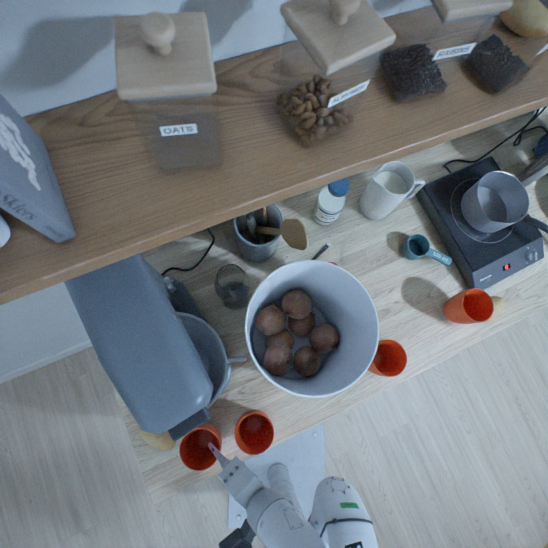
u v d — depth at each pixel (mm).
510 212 959
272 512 550
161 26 273
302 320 831
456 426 1783
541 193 1076
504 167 1085
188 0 374
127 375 499
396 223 1001
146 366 504
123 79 287
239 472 607
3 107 331
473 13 352
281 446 1669
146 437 769
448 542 1652
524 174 1029
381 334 922
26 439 1578
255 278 924
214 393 734
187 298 860
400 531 1643
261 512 557
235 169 428
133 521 1546
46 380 1644
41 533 1499
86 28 357
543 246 1033
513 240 961
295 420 852
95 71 406
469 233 952
